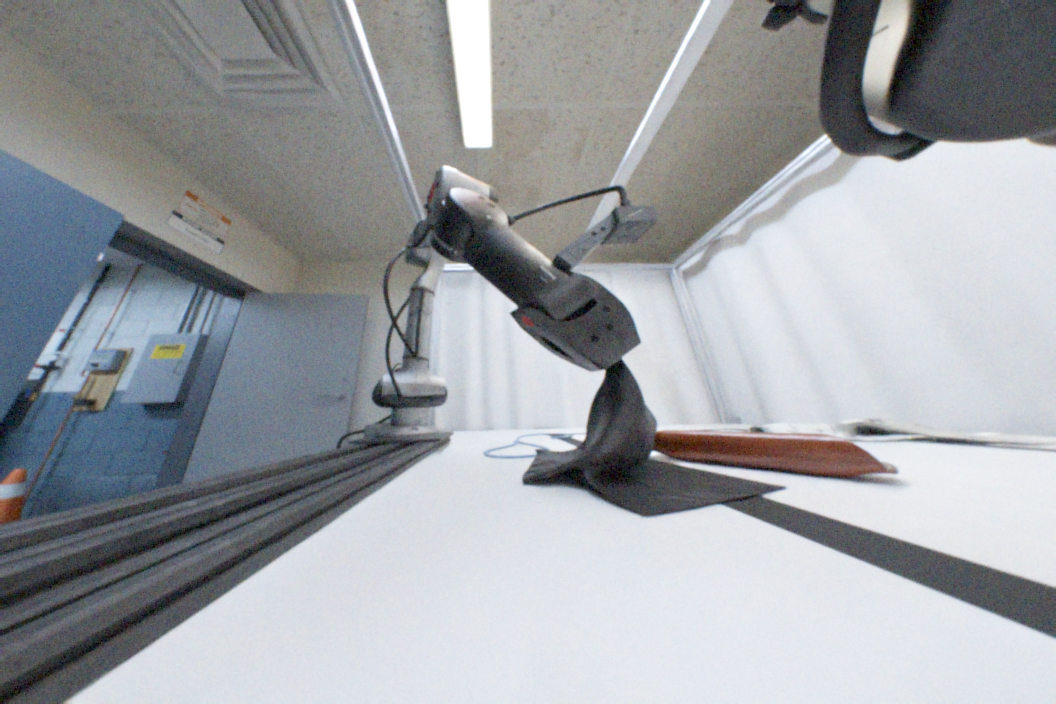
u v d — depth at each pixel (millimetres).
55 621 51
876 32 63
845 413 577
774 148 1482
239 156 1445
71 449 1879
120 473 1826
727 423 823
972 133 59
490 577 86
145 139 1345
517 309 258
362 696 50
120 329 2210
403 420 412
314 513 127
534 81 1152
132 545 93
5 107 973
